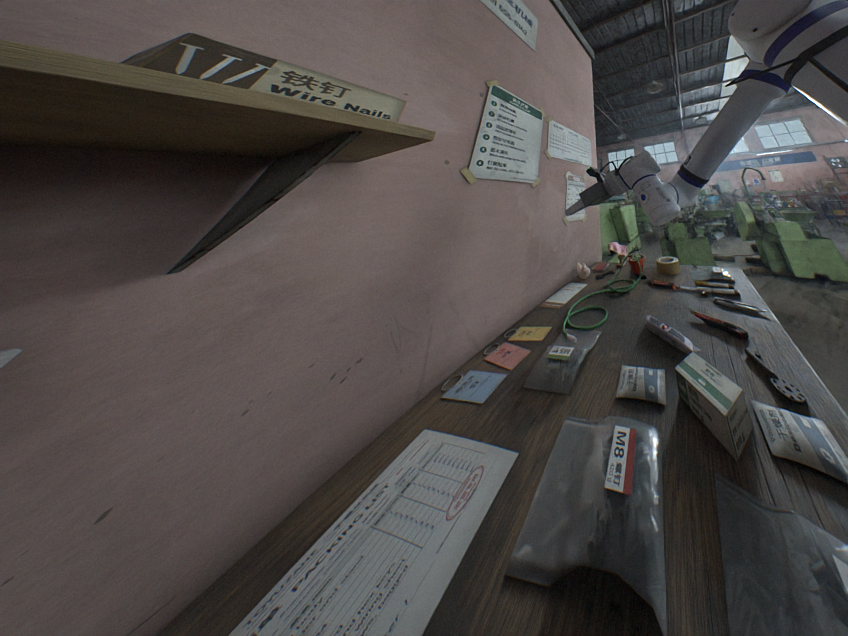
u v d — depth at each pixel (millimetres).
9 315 245
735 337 483
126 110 205
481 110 673
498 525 266
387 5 512
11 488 245
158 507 278
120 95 187
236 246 308
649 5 4513
